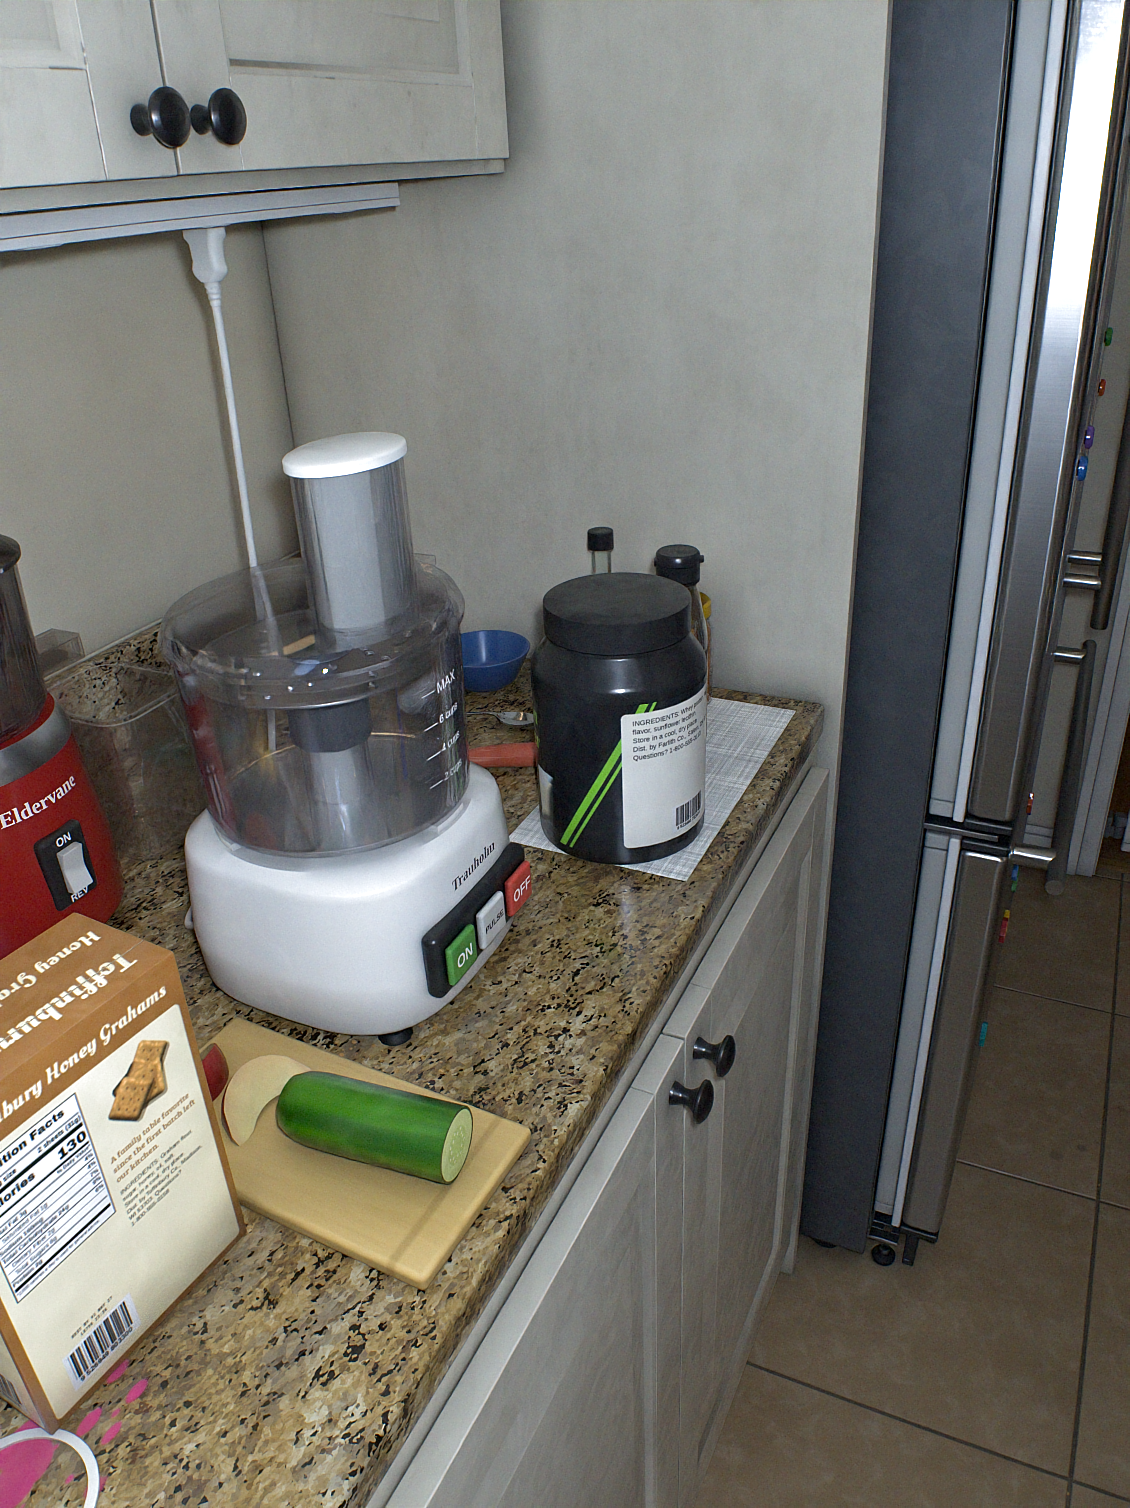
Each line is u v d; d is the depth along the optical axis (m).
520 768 1.053
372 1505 0.515
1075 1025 1.995
